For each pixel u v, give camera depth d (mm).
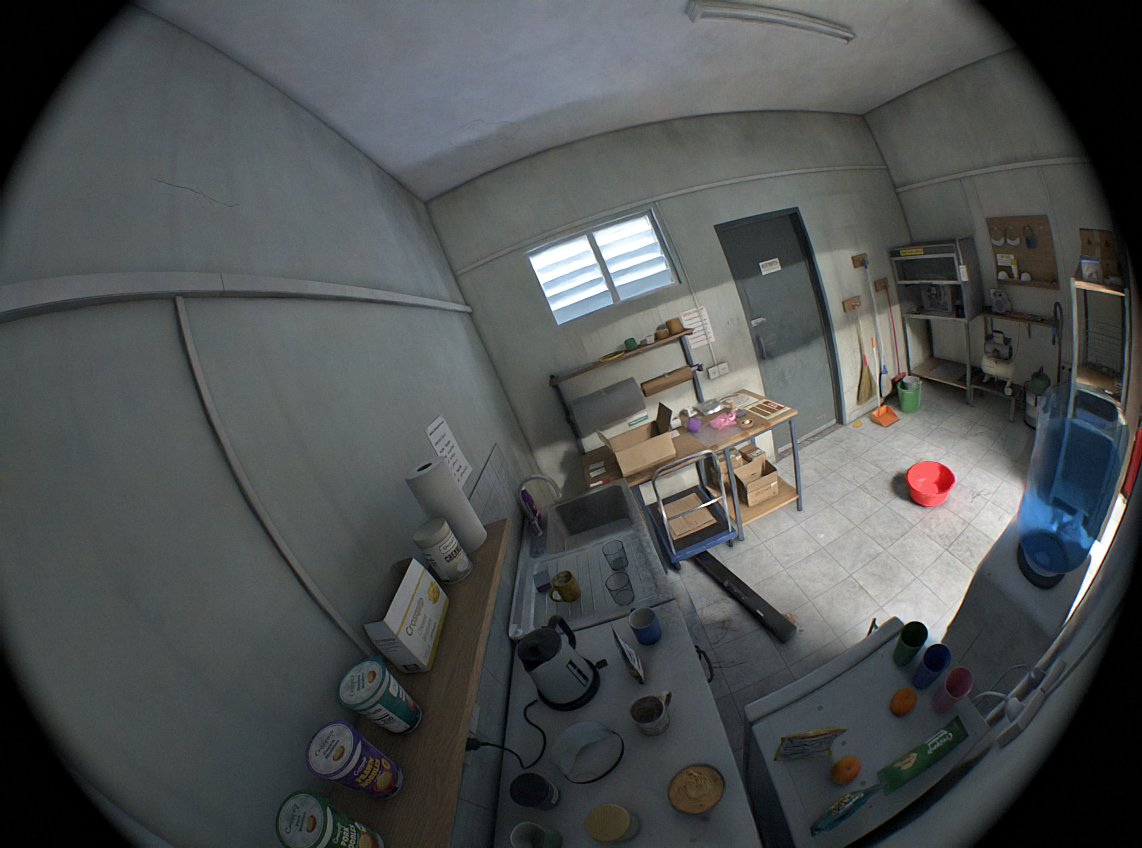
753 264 2269
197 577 246
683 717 566
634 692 689
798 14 521
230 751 142
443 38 686
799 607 1346
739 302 2265
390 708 316
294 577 412
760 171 1945
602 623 976
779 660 1144
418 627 485
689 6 641
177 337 301
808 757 321
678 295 2268
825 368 2484
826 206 1975
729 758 415
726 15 656
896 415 2132
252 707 217
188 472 288
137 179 162
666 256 2232
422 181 1773
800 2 427
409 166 1535
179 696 131
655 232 2184
